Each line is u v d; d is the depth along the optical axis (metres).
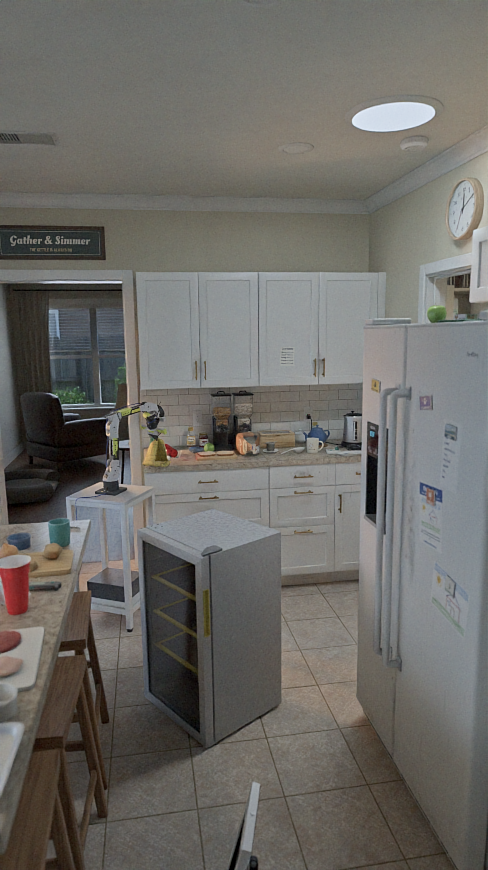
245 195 3.983
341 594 3.890
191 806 2.160
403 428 2.046
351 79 2.182
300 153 3.041
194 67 2.065
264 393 4.334
